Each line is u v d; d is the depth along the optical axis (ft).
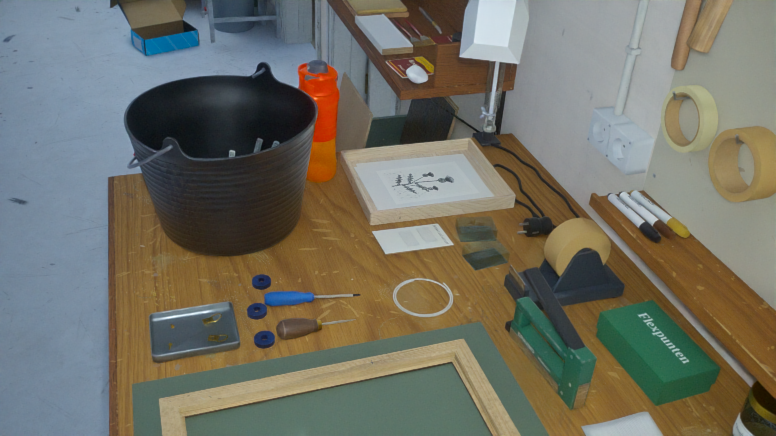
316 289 4.193
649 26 4.133
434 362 3.702
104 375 7.569
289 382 3.497
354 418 3.420
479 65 5.591
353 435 3.339
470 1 3.652
